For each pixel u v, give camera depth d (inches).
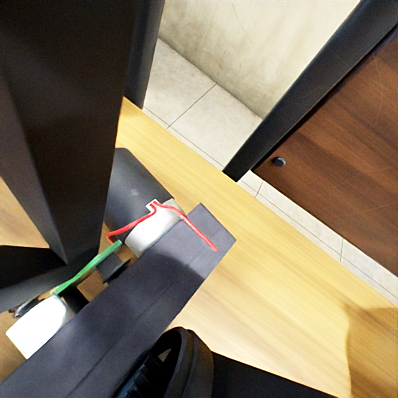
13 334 2.03
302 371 4.32
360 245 9.47
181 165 5.38
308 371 4.36
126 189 3.14
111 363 2.14
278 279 5.03
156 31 8.57
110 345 2.19
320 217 9.34
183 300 2.64
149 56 9.28
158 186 3.46
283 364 4.24
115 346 2.20
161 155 5.28
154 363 2.32
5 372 2.83
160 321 2.45
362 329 5.33
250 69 51.15
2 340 2.94
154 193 3.29
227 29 47.69
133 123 5.38
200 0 46.31
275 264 5.18
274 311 4.65
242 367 2.14
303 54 44.41
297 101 6.30
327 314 5.13
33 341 2.02
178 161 5.40
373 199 7.60
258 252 5.14
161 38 56.07
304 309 4.95
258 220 5.56
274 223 5.73
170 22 52.29
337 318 5.19
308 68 5.69
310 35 41.84
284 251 5.45
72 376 1.99
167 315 2.51
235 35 47.76
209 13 47.19
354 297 5.68
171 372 2.33
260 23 44.20
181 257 2.86
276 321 4.56
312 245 5.91
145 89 10.79
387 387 4.89
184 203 4.95
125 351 2.22
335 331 5.01
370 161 6.72
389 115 5.66
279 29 43.43
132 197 3.13
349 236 9.38
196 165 5.57
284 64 47.20
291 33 42.98
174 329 2.88
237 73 53.18
